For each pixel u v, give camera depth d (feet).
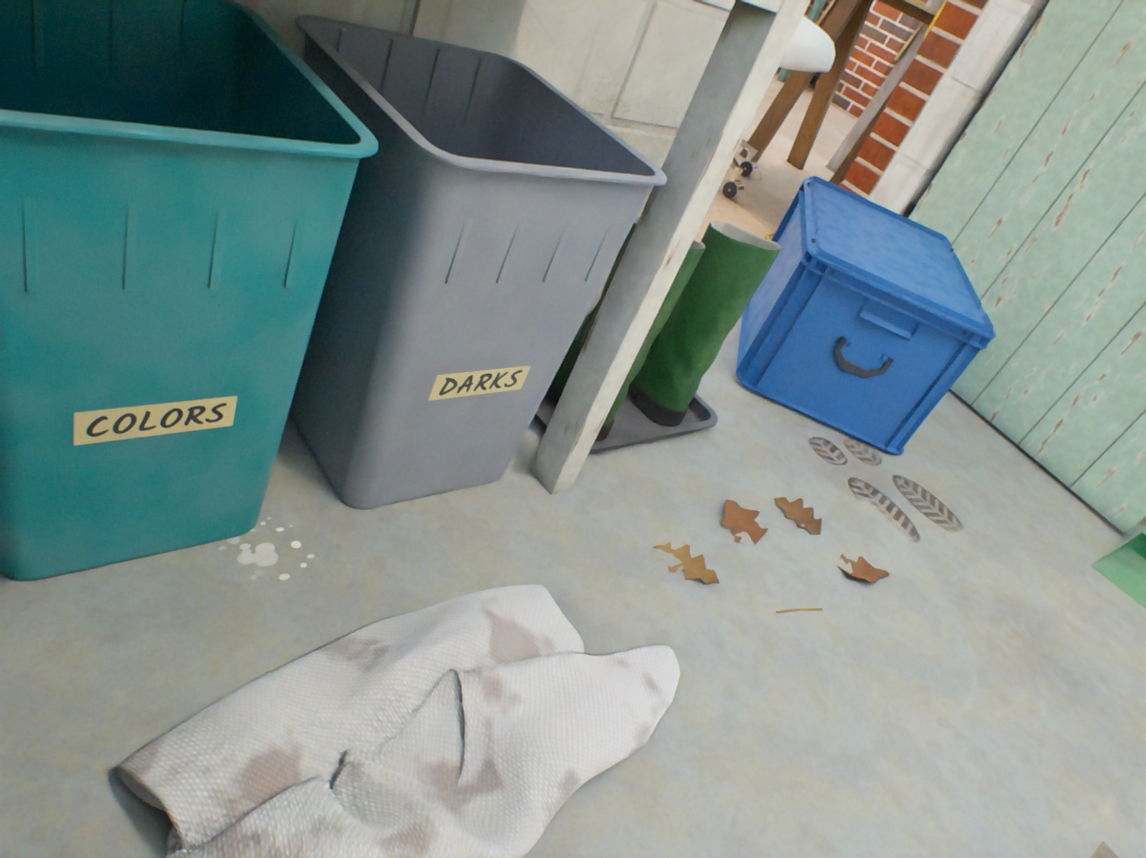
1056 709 4.099
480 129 3.703
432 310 2.819
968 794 3.438
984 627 4.427
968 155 6.614
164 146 1.922
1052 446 6.248
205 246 2.165
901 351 5.220
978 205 6.579
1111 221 5.819
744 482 4.685
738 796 3.017
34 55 2.558
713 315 4.366
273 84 2.665
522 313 3.106
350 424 3.218
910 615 4.269
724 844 2.843
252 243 2.238
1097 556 5.560
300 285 2.429
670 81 4.515
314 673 2.753
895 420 5.483
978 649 4.253
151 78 2.792
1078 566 5.351
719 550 4.113
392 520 3.465
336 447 3.369
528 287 3.018
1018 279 6.365
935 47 6.674
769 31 2.709
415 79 3.365
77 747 2.338
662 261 3.215
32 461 2.337
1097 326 5.939
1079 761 3.856
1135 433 5.790
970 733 3.734
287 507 3.311
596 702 2.886
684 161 3.056
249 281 2.319
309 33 2.832
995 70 6.421
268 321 2.457
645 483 4.329
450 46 3.376
